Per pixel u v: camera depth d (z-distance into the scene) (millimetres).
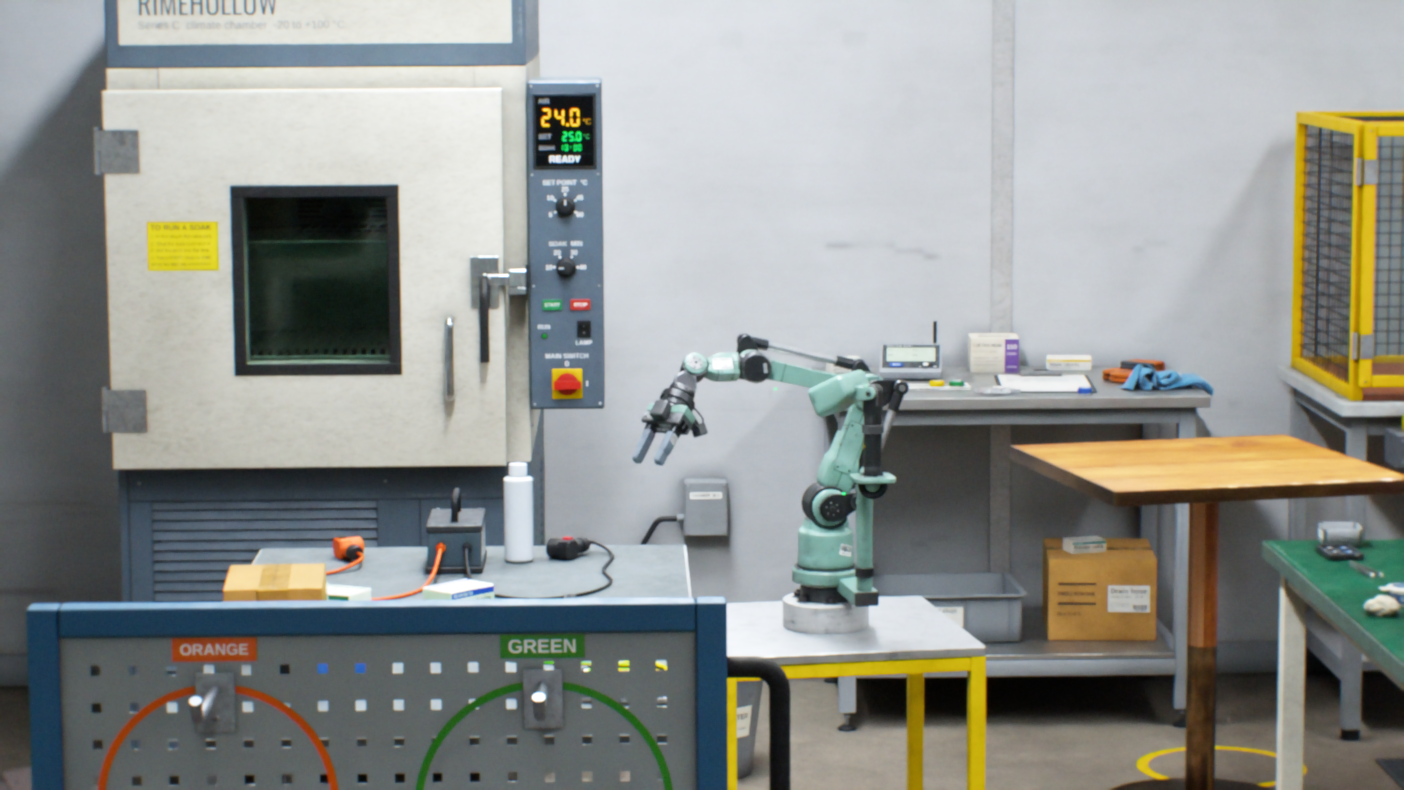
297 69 6711
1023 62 7896
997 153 7922
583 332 6747
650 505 8020
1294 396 7904
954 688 7952
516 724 3201
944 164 7925
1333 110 7932
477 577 5296
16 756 7302
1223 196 7953
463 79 6723
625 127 7892
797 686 7984
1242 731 7484
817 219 7935
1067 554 7691
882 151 7916
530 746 3204
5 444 7957
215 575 6855
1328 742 7372
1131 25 7891
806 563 5215
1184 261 7973
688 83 7882
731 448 8006
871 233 7943
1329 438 8042
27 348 7926
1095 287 7976
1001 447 8021
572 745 3205
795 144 7908
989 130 7916
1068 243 7959
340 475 6828
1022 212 7946
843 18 7870
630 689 3199
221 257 6665
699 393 7985
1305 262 7810
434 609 3175
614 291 7945
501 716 3199
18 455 7961
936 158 7922
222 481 6824
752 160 7911
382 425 6721
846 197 7929
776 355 7977
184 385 6699
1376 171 7182
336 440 6722
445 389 6659
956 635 5176
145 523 6831
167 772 3198
